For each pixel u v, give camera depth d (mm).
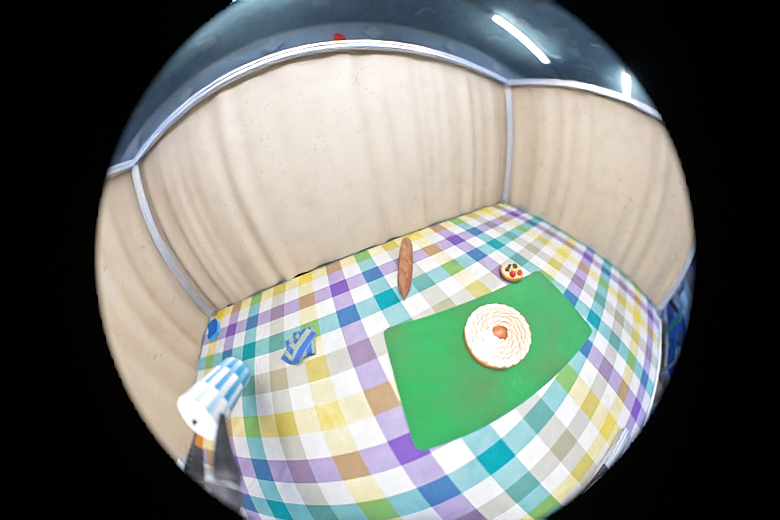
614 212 331
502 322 361
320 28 873
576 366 210
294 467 127
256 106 276
